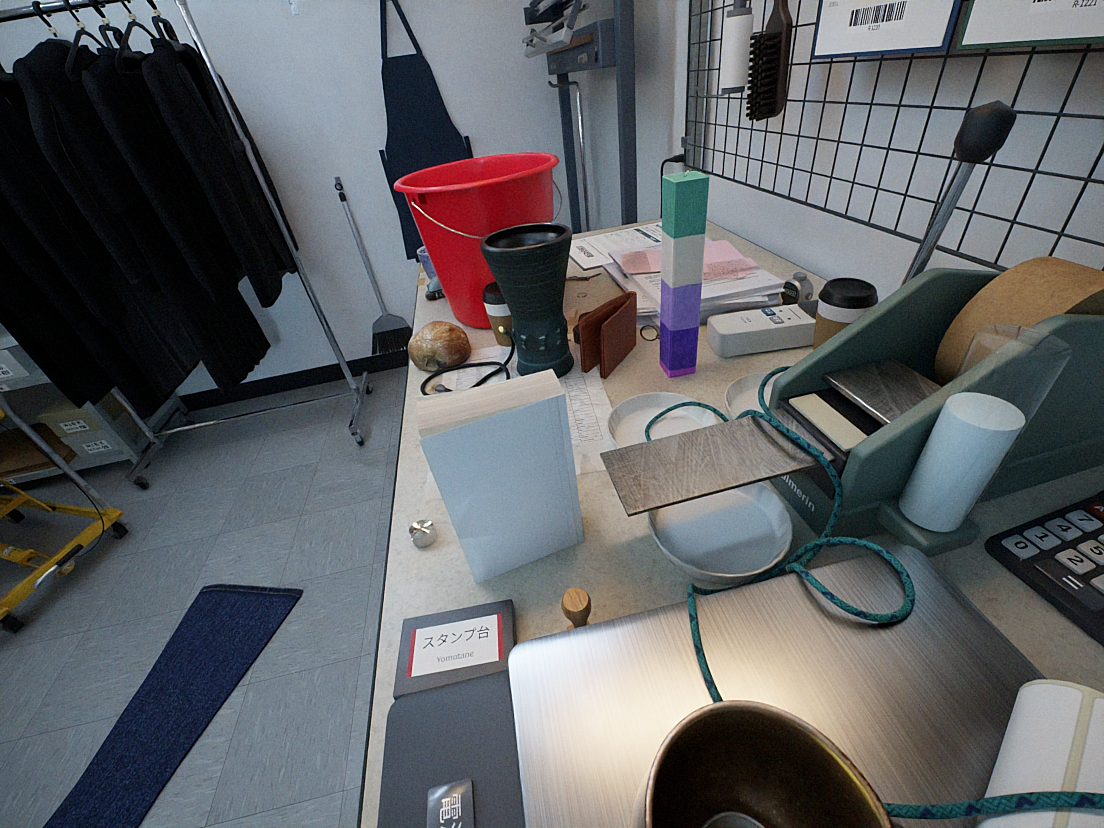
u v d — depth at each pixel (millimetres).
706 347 696
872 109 678
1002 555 364
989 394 323
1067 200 474
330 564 1540
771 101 742
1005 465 388
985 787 218
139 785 1062
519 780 264
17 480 2013
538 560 429
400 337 2446
